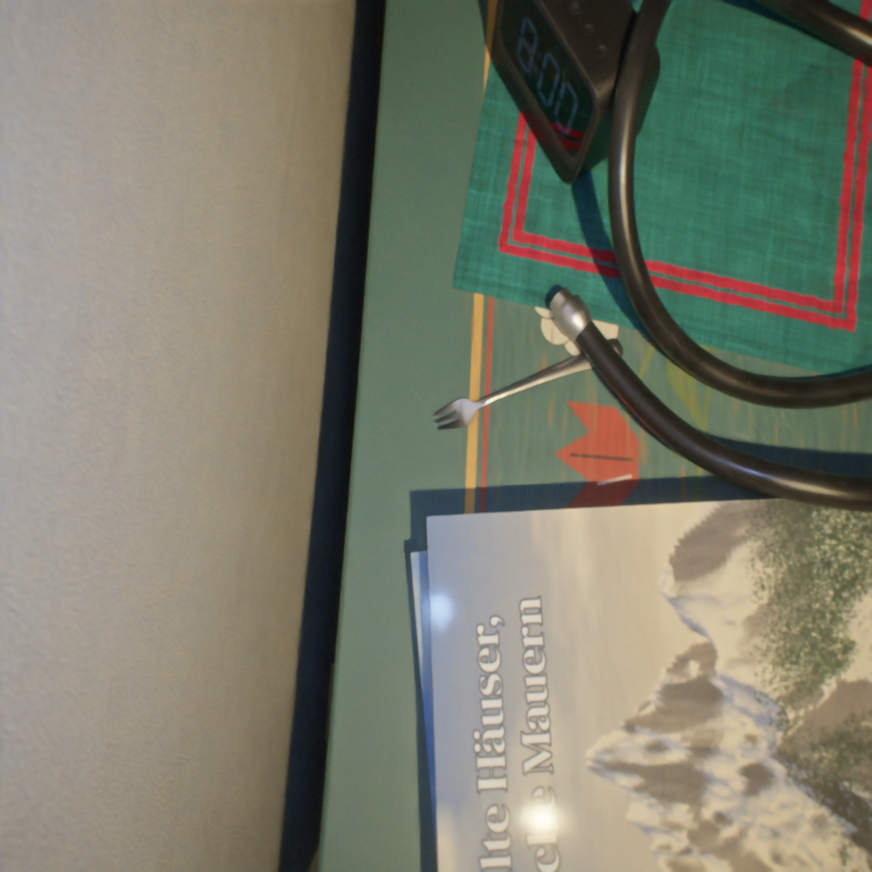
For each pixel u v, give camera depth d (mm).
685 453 455
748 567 426
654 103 553
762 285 523
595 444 499
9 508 214
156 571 329
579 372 510
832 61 561
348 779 454
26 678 229
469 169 542
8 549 215
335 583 940
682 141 546
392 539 484
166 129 314
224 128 392
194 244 355
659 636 418
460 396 506
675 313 518
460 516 431
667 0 447
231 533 445
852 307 520
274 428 544
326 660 898
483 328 516
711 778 402
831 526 432
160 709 344
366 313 518
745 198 537
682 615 420
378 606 475
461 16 569
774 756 405
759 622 420
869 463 498
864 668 415
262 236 481
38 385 226
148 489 315
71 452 248
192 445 367
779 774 403
